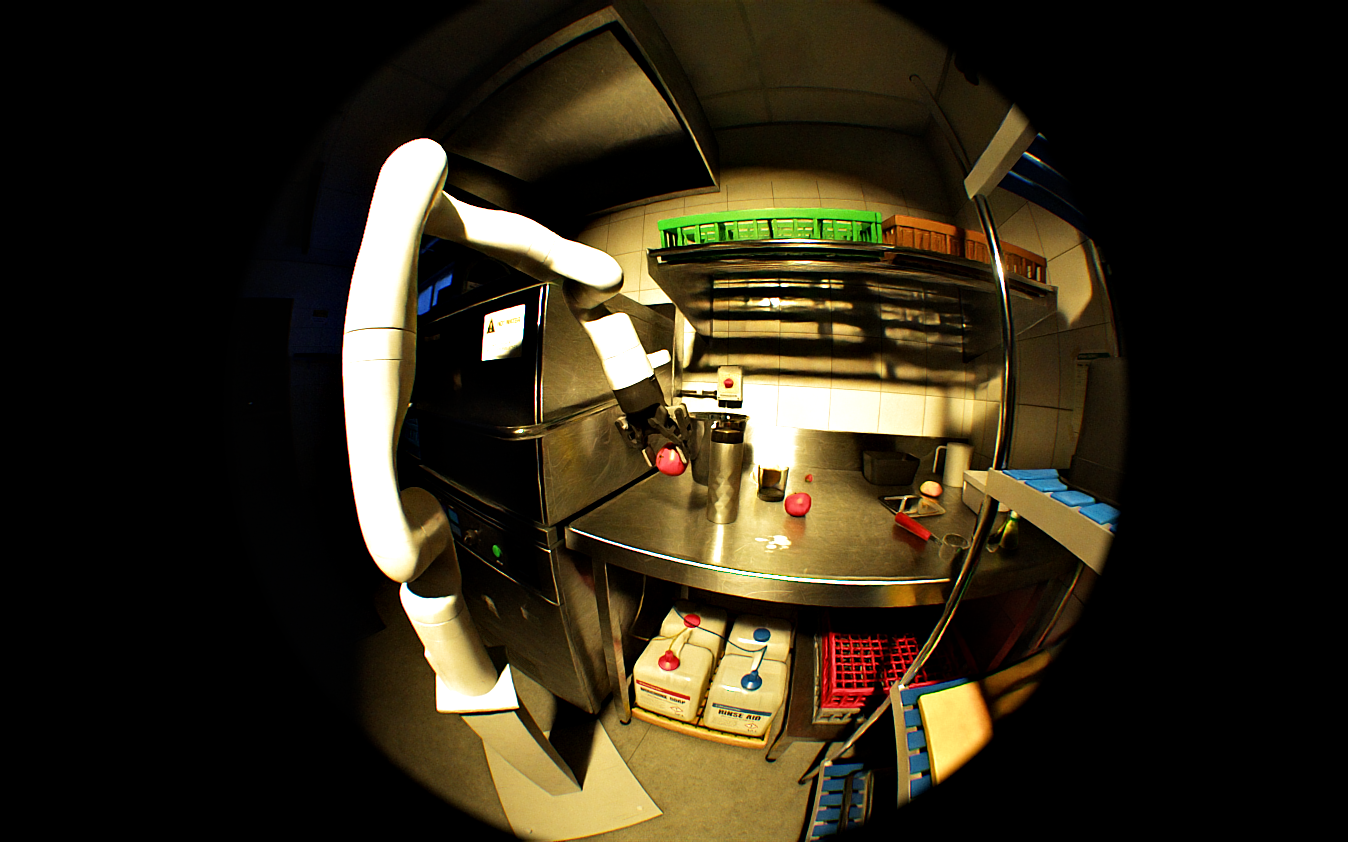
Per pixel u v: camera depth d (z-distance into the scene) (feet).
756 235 1.769
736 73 2.087
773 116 2.849
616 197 4.109
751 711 1.733
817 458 3.305
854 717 1.347
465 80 1.451
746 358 3.603
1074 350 0.715
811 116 2.648
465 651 0.761
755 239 1.734
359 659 1.294
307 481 4.195
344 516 4.439
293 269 2.806
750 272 3.486
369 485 0.568
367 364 0.554
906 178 2.455
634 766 1.465
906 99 1.539
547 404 1.697
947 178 2.028
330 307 4.827
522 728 0.822
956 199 2.031
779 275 3.357
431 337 2.239
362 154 1.608
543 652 1.976
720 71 2.084
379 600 2.660
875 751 1.113
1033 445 1.303
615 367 1.426
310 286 3.761
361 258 0.486
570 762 1.360
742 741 1.724
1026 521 1.108
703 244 1.862
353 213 2.954
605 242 4.228
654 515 2.074
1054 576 0.518
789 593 1.285
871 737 1.073
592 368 2.104
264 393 4.831
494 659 1.022
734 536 1.773
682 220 1.884
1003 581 0.763
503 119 1.922
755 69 1.957
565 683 1.951
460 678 0.702
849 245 1.511
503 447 1.828
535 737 0.891
